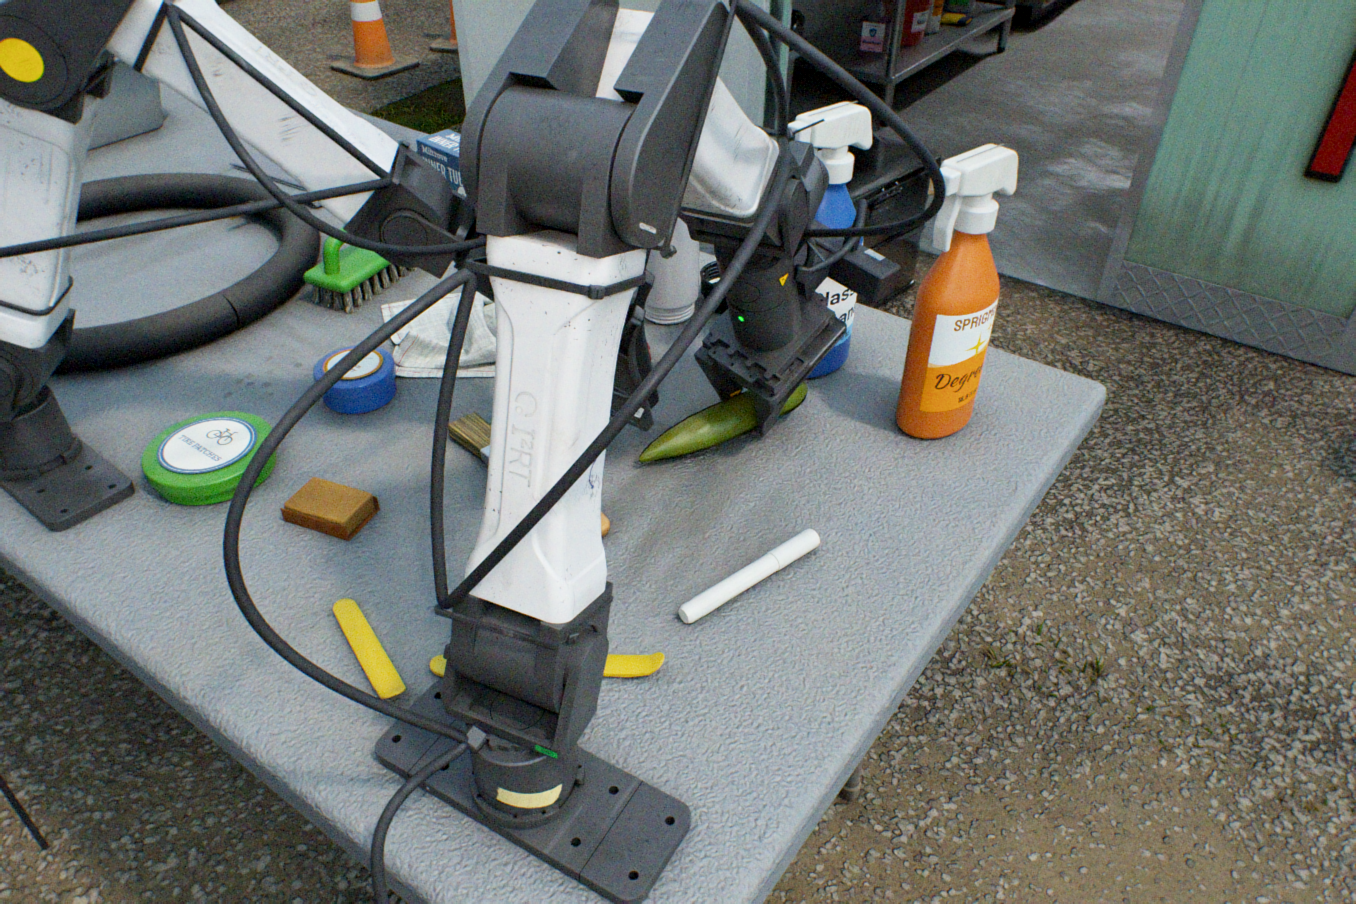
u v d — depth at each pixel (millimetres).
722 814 615
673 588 766
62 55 641
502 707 582
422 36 4457
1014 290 2648
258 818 1437
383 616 744
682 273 1031
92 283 1144
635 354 818
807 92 3868
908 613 746
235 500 463
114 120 1459
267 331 1062
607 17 502
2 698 1606
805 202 713
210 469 836
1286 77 2119
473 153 463
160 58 663
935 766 1503
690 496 851
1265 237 2293
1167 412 2215
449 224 802
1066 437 919
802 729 664
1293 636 1706
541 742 557
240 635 729
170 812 1446
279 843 1407
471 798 612
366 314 1090
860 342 1045
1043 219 2979
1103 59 4173
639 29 505
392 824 611
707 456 894
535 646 539
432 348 1002
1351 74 2030
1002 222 2964
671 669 704
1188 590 1790
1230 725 1562
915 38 3726
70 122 678
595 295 461
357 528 818
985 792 1469
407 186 727
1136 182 2394
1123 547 1877
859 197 2276
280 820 1435
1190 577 1816
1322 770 1500
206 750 1527
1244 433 2155
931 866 1379
